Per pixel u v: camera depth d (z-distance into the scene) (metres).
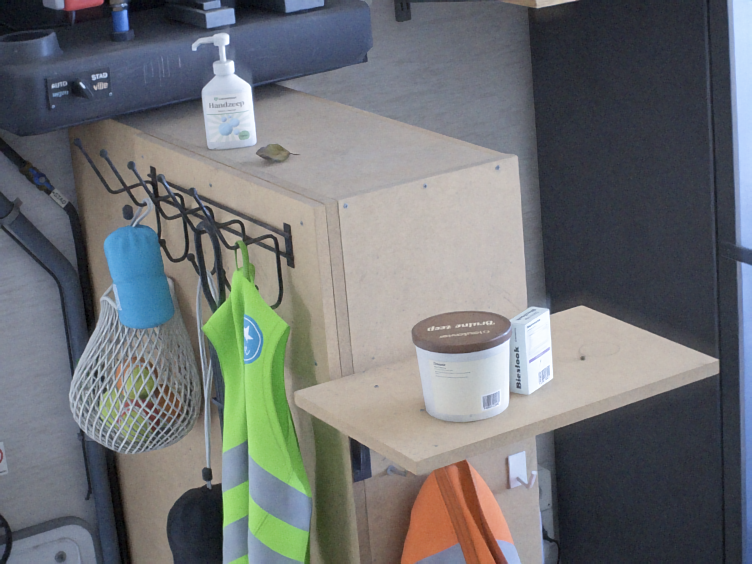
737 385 3.350
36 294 3.283
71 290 3.267
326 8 3.074
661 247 3.450
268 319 2.538
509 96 3.699
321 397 2.502
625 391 2.430
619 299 3.601
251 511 2.596
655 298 3.502
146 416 2.897
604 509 3.811
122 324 2.868
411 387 2.508
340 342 2.549
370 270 2.547
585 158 3.588
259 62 3.017
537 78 3.661
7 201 3.150
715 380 3.403
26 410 3.323
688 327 3.436
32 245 3.202
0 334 3.265
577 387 2.457
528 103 3.727
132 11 3.205
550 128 3.664
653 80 3.355
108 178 3.121
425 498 2.634
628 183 3.491
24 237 3.188
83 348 3.303
